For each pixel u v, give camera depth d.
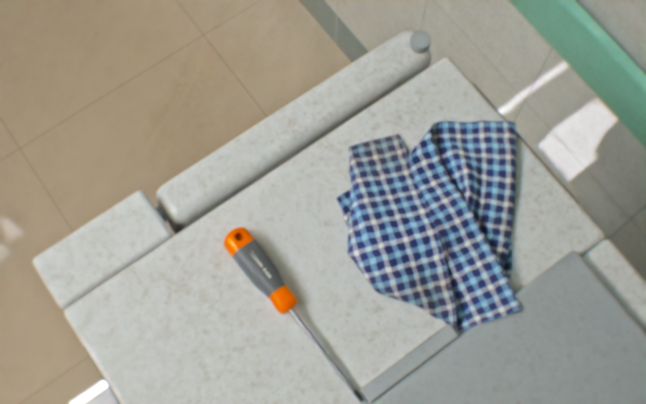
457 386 0.697
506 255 0.742
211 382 0.711
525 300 0.723
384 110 0.803
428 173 0.770
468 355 0.706
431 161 0.774
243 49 2.264
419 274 0.730
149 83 2.226
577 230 0.760
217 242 0.755
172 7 2.311
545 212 0.767
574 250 0.754
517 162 0.784
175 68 2.242
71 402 1.930
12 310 2.007
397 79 0.839
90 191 2.117
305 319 0.731
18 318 2.000
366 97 0.829
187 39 2.274
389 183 0.765
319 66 2.246
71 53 2.259
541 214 0.766
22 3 2.316
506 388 0.696
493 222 0.755
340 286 0.741
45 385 1.943
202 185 0.791
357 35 2.091
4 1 2.318
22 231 2.078
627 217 1.466
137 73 2.237
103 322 0.729
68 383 1.946
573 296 0.724
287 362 0.717
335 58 2.254
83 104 2.204
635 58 1.181
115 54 2.257
